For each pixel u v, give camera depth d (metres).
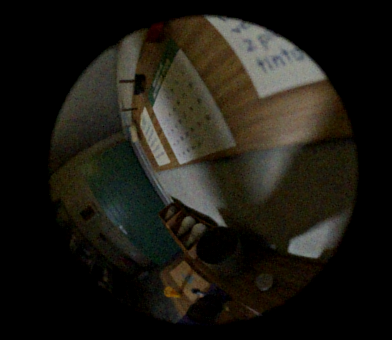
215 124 0.124
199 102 0.121
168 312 0.490
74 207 0.788
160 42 0.087
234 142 0.119
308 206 0.091
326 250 0.069
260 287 0.095
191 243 0.309
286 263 0.136
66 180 0.737
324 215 0.073
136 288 0.849
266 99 0.069
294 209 0.109
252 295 0.108
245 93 0.079
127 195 1.201
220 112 0.110
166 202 1.588
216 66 0.077
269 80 0.056
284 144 0.078
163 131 0.239
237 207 0.207
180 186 0.402
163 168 0.396
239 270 0.165
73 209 0.769
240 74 0.069
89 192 1.003
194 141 0.172
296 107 0.054
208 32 0.050
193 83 0.109
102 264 0.851
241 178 0.161
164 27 0.061
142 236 1.239
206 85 0.100
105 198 0.995
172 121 0.188
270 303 0.071
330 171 0.058
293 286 0.078
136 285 0.911
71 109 0.332
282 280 0.106
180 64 0.100
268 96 0.066
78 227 0.766
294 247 0.129
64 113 0.288
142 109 0.275
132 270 1.170
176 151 0.238
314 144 0.064
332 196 0.061
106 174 1.035
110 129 1.099
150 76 0.159
